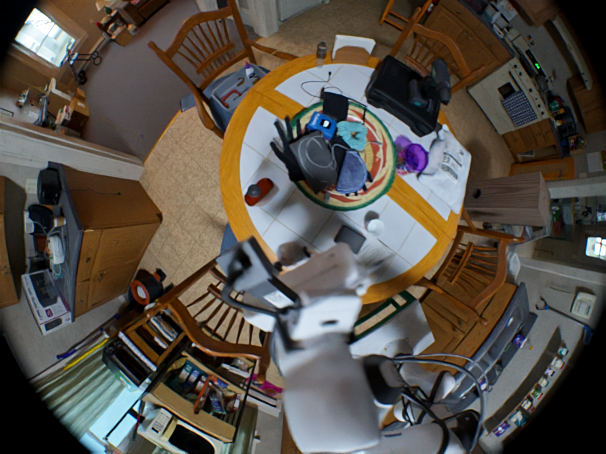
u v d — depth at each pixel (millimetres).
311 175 539
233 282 123
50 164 420
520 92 708
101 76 1480
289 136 560
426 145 646
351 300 167
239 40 1460
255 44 754
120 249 927
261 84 656
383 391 109
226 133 649
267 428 864
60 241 468
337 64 659
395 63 573
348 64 661
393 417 518
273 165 644
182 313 498
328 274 247
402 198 639
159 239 1390
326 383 110
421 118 562
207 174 1408
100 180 888
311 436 65
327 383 110
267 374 1337
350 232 600
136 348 641
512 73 681
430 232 634
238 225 637
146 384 643
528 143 988
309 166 531
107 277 882
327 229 636
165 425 280
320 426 72
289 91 654
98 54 1517
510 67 657
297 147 511
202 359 1091
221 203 1400
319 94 654
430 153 621
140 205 1188
